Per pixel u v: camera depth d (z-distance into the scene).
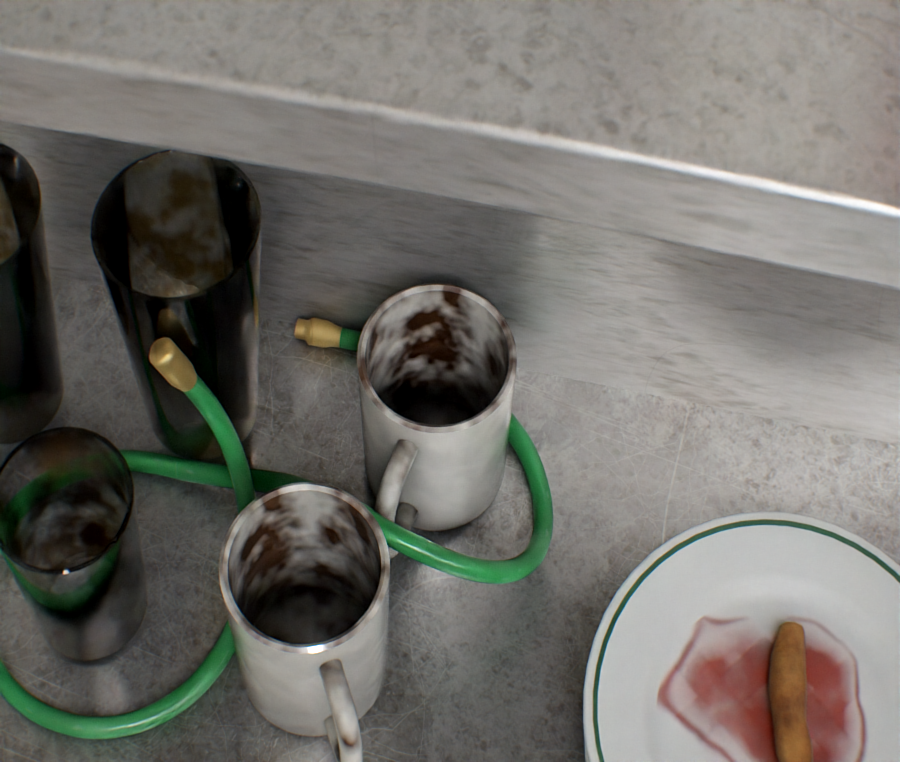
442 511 0.880
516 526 0.903
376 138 0.452
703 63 0.456
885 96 0.452
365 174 0.464
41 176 0.910
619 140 0.441
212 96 0.452
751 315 0.878
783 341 0.888
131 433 0.925
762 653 0.837
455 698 0.852
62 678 0.850
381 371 0.890
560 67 0.453
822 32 0.463
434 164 0.455
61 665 0.854
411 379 0.917
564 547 0.897
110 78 0.454
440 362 0.910
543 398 0.943
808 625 0.846
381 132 0.450
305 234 0.903
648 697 0.819
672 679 0.828
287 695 0.800
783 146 0.442
